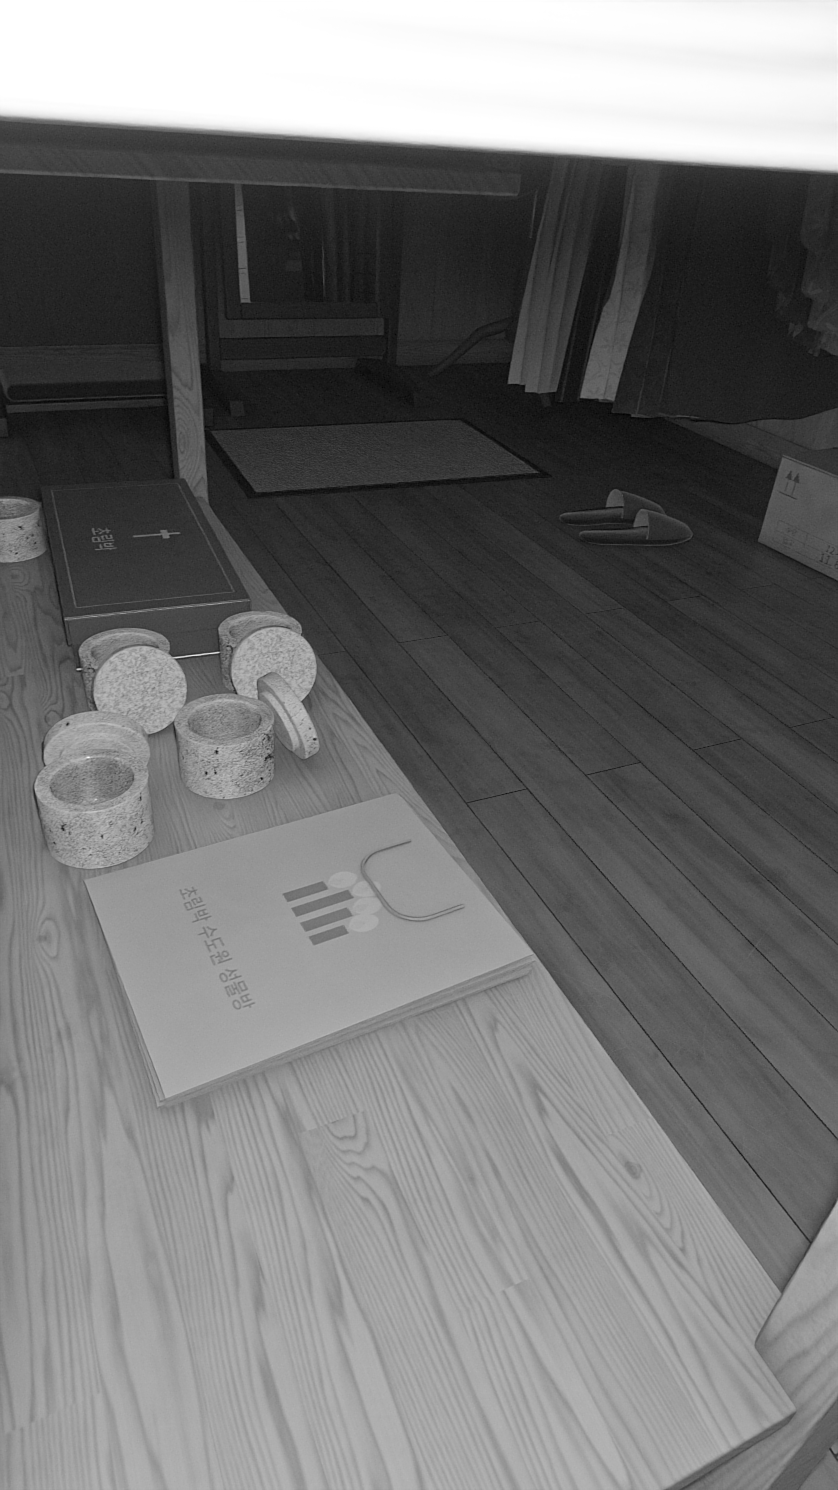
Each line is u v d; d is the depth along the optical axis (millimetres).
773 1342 483
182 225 1287
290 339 2860
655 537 2048
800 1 88
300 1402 463
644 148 90
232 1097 602
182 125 74
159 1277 508
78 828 745
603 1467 449
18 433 2417
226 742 829
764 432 2621
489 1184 565
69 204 2567
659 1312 510
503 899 1091
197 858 763
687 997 986
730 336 1993
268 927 705
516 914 1072
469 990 683
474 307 3362
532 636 1656
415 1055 639
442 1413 463
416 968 681
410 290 3233
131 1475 434
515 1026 665
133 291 2746
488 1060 639
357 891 744
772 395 2127
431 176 497
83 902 737
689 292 1913
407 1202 552
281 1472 439
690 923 1079
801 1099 890
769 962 1036
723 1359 492
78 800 815
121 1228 528
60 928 713
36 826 809
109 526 1195
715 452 2702
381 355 3006
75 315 2717
